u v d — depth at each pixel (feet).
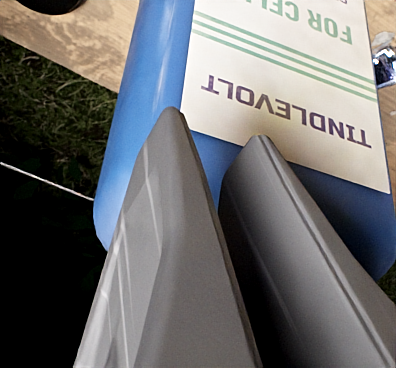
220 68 0.557
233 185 0.294
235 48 0.583
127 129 0.523
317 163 0.543
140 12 0.691
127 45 1.093
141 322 0.211
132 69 0.592
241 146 0.515
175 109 0.255
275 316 0.246
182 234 0.187
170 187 0.210
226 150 0.506
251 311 0.261
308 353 0.224
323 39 0.658
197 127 0.503
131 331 0.218
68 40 1.098
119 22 1.042
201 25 0.579
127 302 0.230
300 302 0.233
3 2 1.027
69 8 0.976
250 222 0.273
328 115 0.588
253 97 0.555
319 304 0.223
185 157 0.227
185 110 0.508
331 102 0.602
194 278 0.173
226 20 0.601
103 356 0.240
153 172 0.239
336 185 0.540
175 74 0.545
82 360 0.248
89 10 1.023
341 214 0.525
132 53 0.634
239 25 0.606
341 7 0.712
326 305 0.220
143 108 0.527
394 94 1.141
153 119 0.511
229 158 0.502
